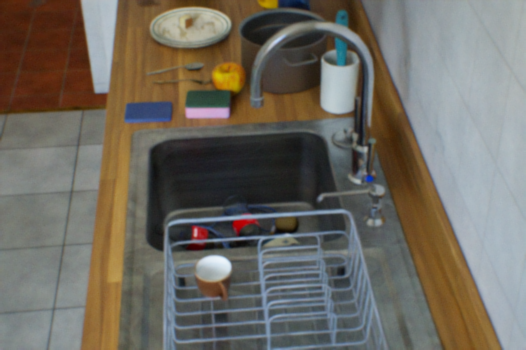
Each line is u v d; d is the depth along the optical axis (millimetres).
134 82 2097
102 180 1786
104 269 1574
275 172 1968
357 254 1453
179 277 1527
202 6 2418
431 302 1497
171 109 1984
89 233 3096
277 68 2005
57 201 3244
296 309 1493
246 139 1919
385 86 1967
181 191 1973
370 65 1622
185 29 2281
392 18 1943
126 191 1756
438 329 1448
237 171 1959
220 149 1927
